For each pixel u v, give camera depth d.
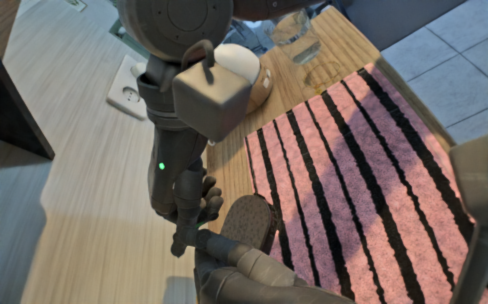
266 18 0.162
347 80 0.318
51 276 0.215
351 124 0.287
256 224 0.298
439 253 0.174
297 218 0.285
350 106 0.298
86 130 0.328
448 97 0.897
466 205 0.057
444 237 0.176
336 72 0.343
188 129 0.182
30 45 0.305
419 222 0.195
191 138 0.185
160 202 0.209
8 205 0.212
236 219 0.324
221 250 0.167
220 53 0.370
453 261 0.164
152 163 0.211
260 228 0.291
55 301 0.206
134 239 0.311
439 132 0.215
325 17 0.414
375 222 0.222
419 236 0.190
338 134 0.295
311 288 0.123
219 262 0.217
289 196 0.307
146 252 0.316
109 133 0.358
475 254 0.060
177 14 0.123
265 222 0.290
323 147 0.302
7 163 0.227
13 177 0.227
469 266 0.061
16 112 0.200
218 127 0.087
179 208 0.212
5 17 0.178
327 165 0.288
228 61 0.367
